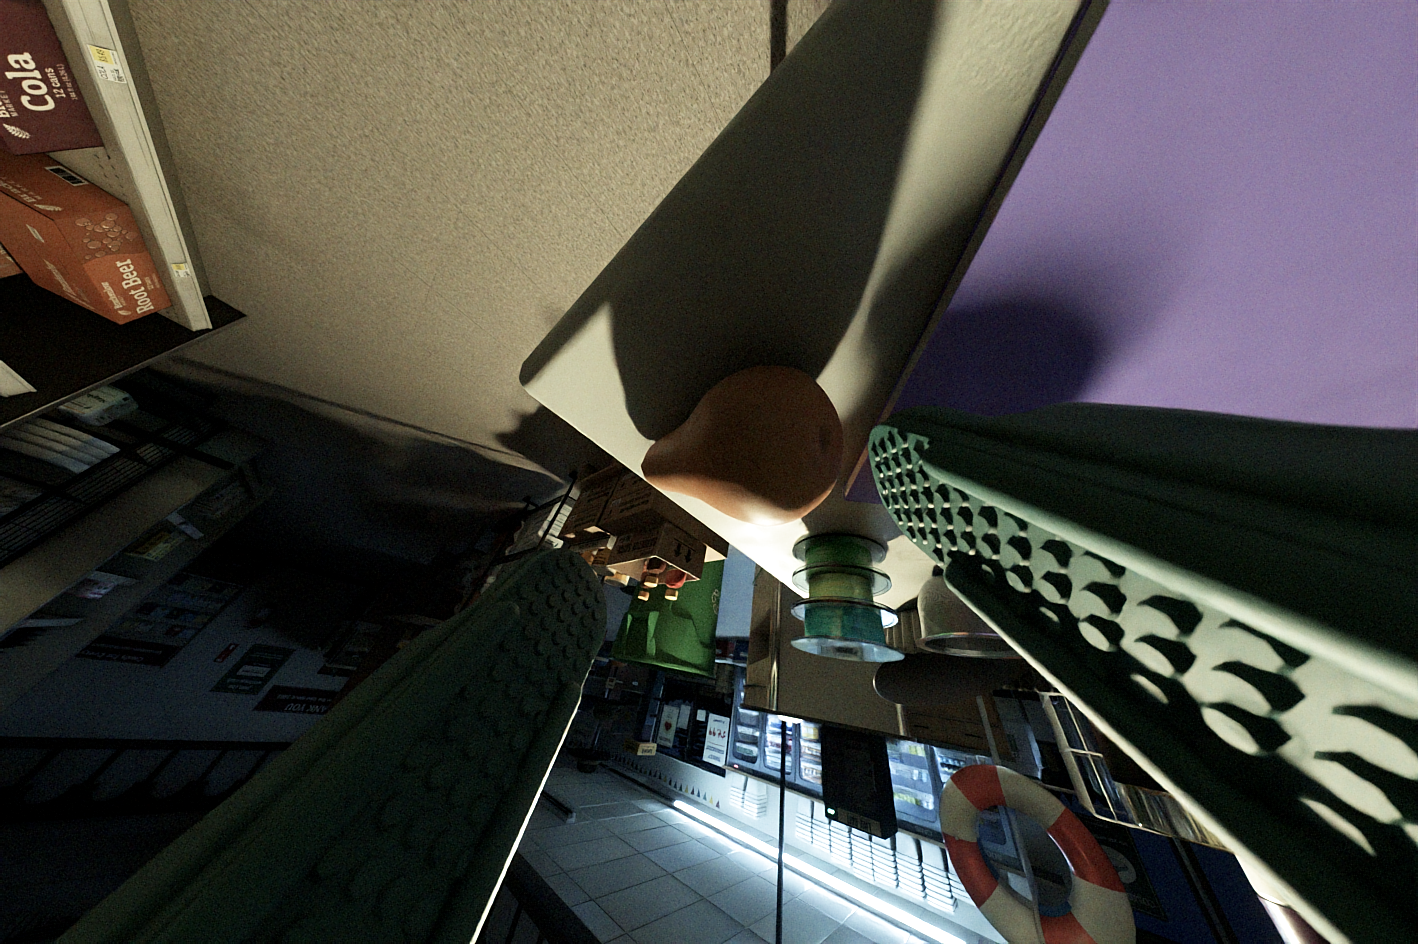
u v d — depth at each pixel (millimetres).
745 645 5054
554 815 4898
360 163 693
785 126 79
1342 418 105
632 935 2887
